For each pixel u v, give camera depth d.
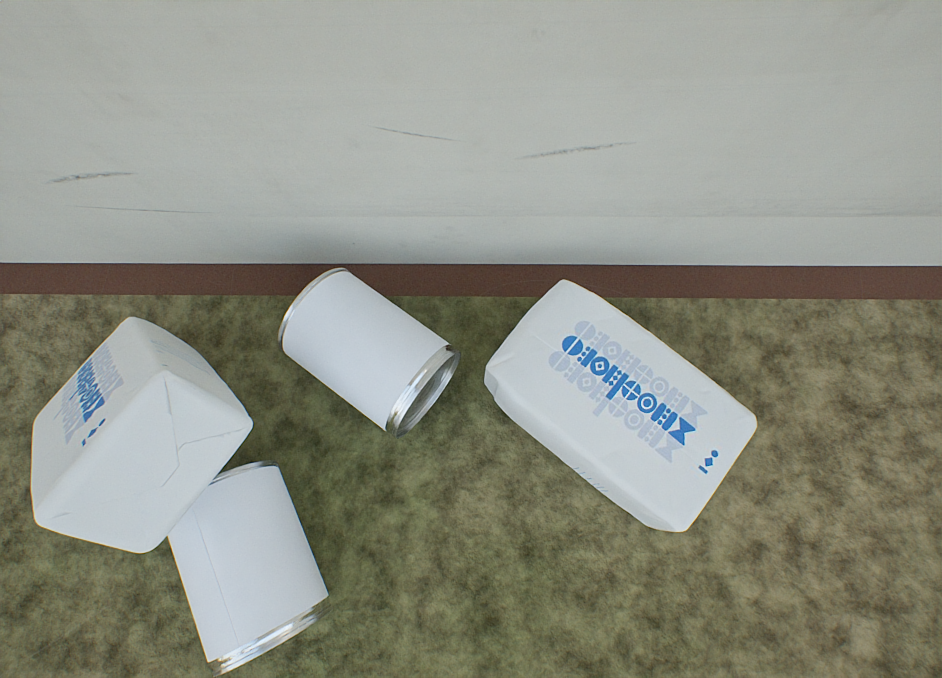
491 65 0.239
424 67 0.241
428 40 0.226
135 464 0.284
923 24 0.215
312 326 0.363
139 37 0.228
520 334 0.368
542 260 0.444
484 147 0.297
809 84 0.246
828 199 0.342
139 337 0.342
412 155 0.306
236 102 0.266
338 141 0.294
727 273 0.445
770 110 0.263
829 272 0.442
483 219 0.378
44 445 0.315
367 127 0.282
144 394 0.280
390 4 0.209
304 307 0.365
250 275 0.461
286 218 0.382
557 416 0.346
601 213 0.366
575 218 0.374
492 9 0.211
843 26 0.216
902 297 0.434
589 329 0.363
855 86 0.247
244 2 0.210
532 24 0.217
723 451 0.339
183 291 0.460
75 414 0.312
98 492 0.277
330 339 0.360
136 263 0.469
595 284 0.447
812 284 0.439
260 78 0.249
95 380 0.329
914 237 0.391
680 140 0.287
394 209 0.367
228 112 0.273
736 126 0.275
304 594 0.334
